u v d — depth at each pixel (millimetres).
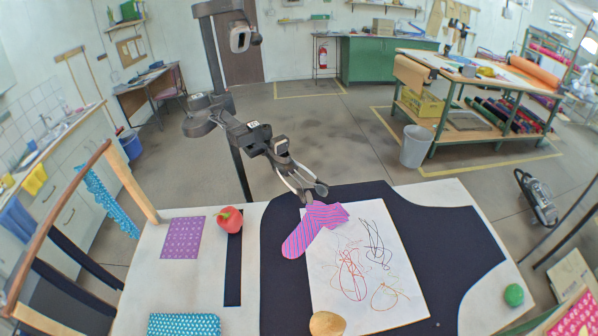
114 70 2392
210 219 727
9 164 911
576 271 774
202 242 657
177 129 2896
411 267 543
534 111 3047
